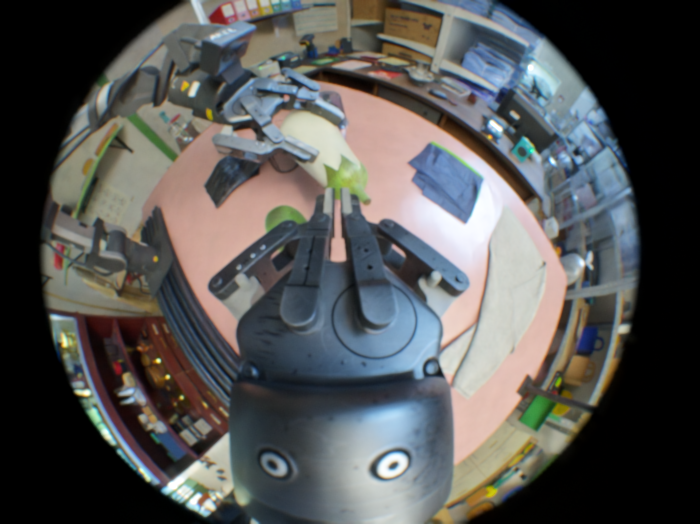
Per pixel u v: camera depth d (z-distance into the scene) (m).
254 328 0.055
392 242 0.088
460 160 0.306
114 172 0.308
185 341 0.226
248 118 0.118
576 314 0.322
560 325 0.589
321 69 0.615
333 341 0.053
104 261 0.102
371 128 0.351
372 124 0.356
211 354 0.227
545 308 0.222
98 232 0.086
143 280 0.937
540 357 0.188
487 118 0.476
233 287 0.069
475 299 0.252
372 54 0.700
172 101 0.076
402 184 0.309
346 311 0.060
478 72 0.441
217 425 0.554
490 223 0.284
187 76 0.059
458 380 0.204
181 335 0.227
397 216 0.293
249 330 0.054
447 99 0.498
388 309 0.052
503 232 0.276
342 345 0.052
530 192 0.430
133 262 0.182
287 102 0.145
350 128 0.353
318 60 0.633
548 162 1.237
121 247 0.147
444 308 0.066
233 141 0.116
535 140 0.345
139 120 0.258
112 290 0.526
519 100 0.261
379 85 0.590
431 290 0.073
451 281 0.067
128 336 0.543
